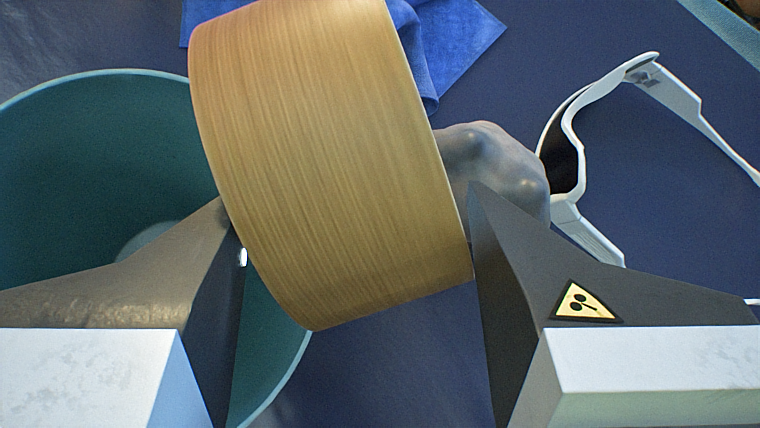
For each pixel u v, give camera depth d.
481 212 0.123
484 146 0.271
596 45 0.429
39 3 0.382
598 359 0.077
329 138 0.108
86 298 0.088
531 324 0.087
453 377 0.358
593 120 0.413
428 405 0.352
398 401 0.351
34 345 0.078
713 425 0.080
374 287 0.126
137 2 0.391
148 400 0.072
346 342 0.355
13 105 0.242
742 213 0.411
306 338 0.235
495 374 0.110
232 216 0.111
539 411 0.083
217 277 0.103
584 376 0.075
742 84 0.437
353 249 0.116
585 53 0.426
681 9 0.447
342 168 0.108
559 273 0.097
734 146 0.423
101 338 0.079
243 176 0.110
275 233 0.112
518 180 0.270
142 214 0.343
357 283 0.123
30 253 0.296
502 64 0.414
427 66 0.390
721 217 0.408
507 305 0.101
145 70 0.251
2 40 0.373
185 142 0.307
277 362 0.274
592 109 0.415
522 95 0.411
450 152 0.273
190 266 0.098
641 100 0.422
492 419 0.355
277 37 0.114
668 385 0.074
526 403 0.090
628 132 0.414
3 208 0.275
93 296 0.089
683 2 0.794
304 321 0.131
